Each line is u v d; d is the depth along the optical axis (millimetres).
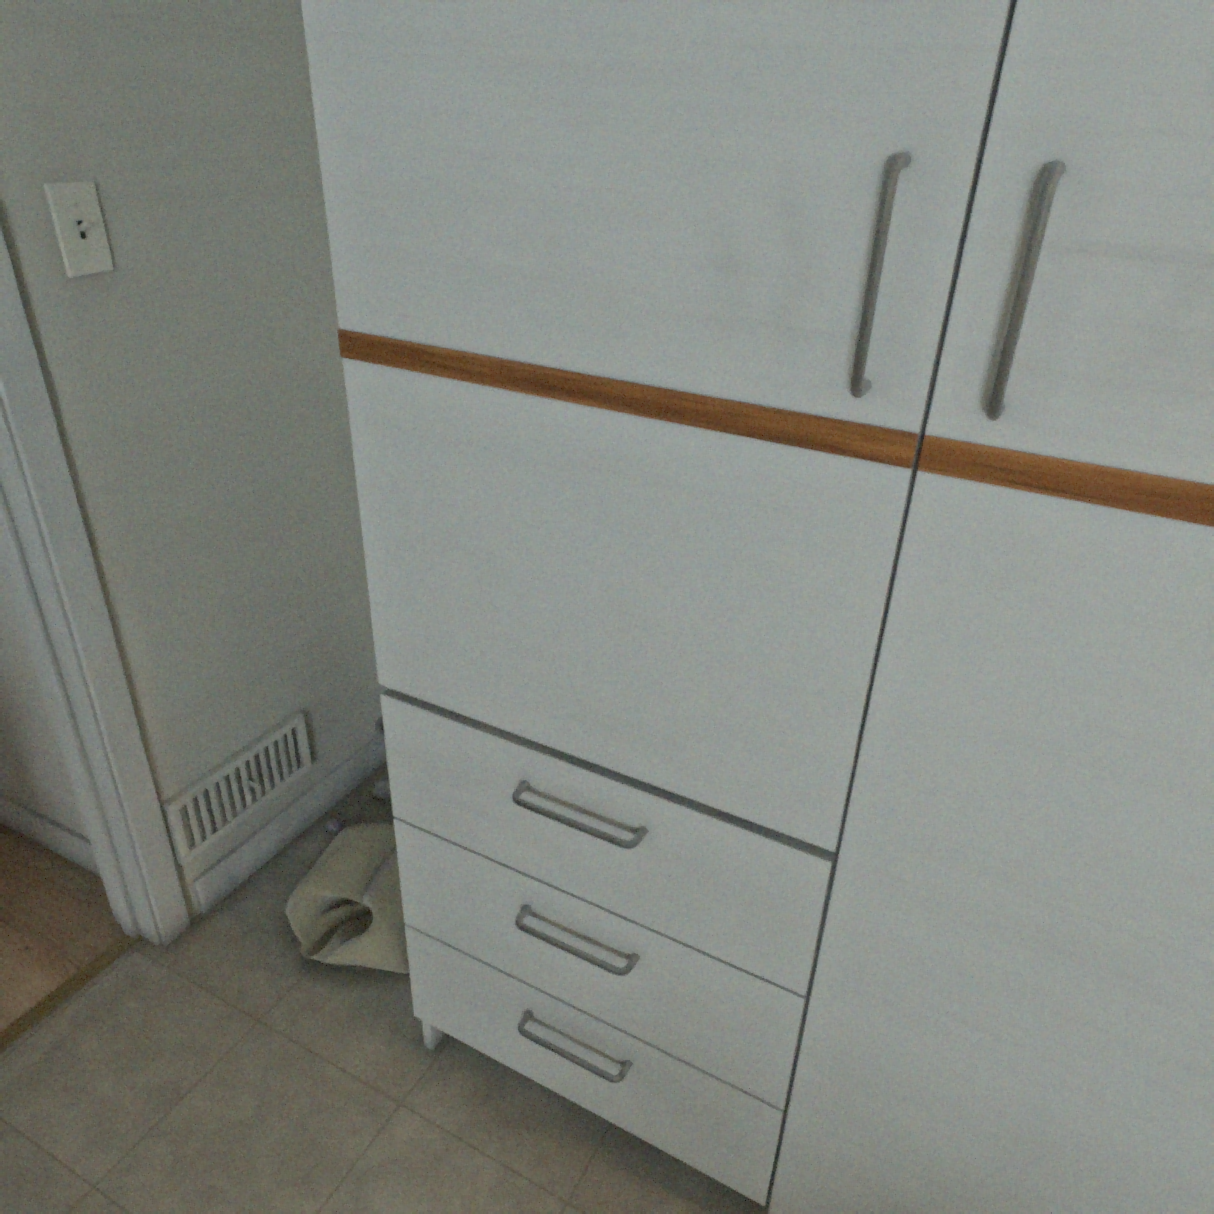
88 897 1822
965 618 779
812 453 781
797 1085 1129
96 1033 1571
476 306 876
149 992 1641
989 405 666
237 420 1572
